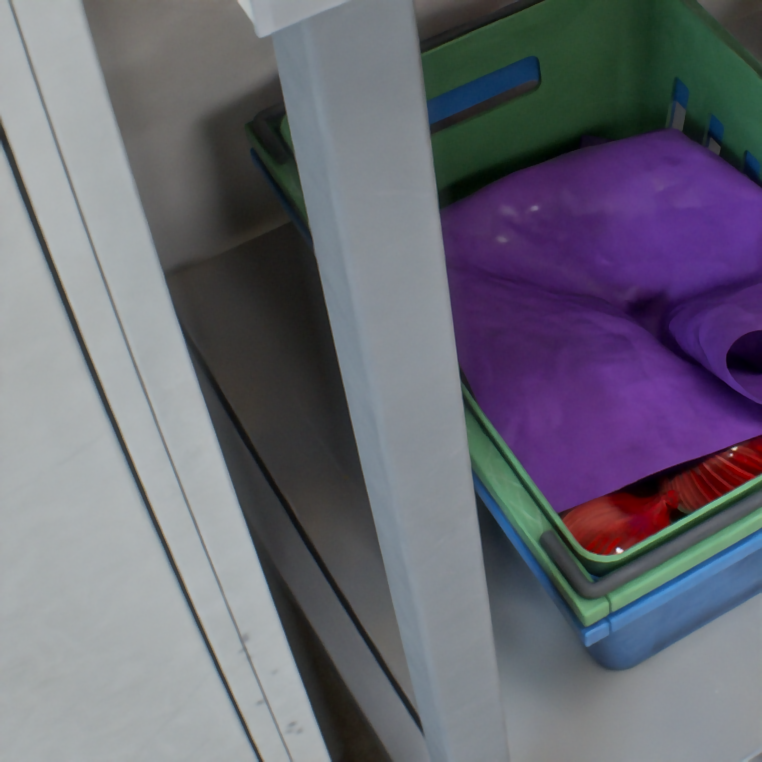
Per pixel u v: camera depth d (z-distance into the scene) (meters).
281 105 1.029
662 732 0.956
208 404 1.116
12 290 0.467
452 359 0.513
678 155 1.069
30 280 0.469
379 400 0.507
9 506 0.527
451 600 0.614
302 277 1.187
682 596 0.920
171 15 1.073
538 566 0.850
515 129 1.134
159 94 1.112
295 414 1.109
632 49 1.146
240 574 0.627
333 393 1.121
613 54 1.145
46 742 0.630
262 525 1.053
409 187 0.450
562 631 1.002
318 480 1.075
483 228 1.063
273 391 1.122
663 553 0.820
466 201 1.064
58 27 0.417
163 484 0.564
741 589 0.979
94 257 0.478
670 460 0.953
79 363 0.503
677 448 0.958
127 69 1.082
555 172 1.070
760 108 1.045
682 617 0.954
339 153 0.426
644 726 0.959
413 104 0.429
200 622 0.645
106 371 0.512
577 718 0.963
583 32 1.119
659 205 1.067
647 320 1.098
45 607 0.573
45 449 0.519
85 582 0.576
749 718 0.961
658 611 0.916
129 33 1.063
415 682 0.692
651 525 0.940
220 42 1.112
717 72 1.074
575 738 0.955
